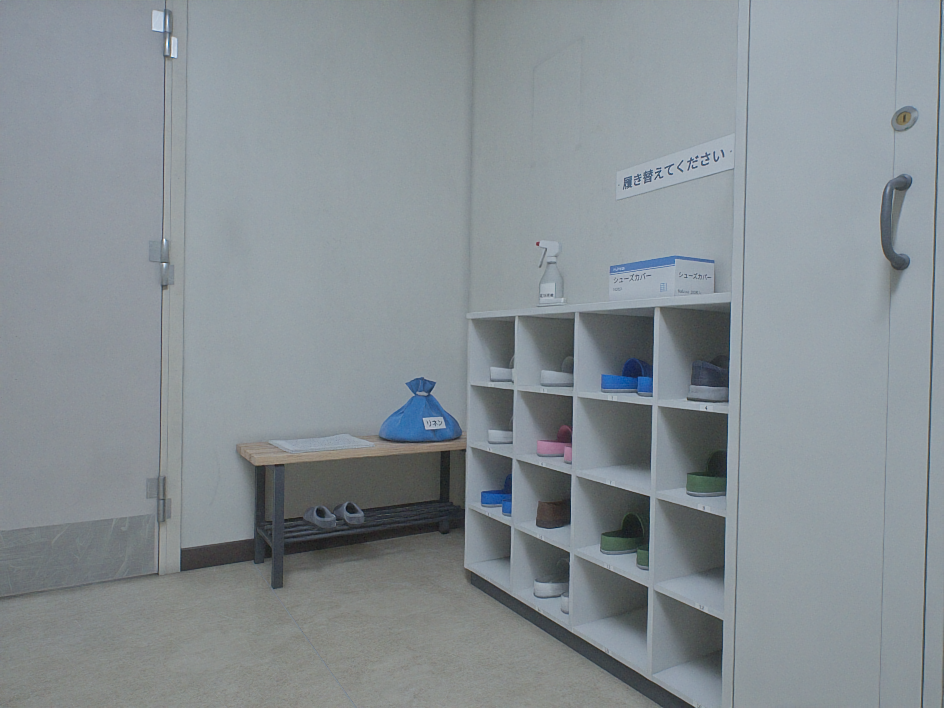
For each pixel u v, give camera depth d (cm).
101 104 195.3
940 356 73.7
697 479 129.9
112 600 185.7
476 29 264.7
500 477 209.2
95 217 195.1
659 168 177.3
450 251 263.5
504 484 208.0
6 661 149.2
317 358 234.2
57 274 190.2
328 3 233.7
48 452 189.9
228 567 215.1
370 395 245.8
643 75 183.2
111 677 142.9
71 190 191.7
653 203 179.4
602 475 151.3
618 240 191.3
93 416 195.9
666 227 175.2
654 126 179.3
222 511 217.5
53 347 190.1
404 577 208.8
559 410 188.1
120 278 199.0
